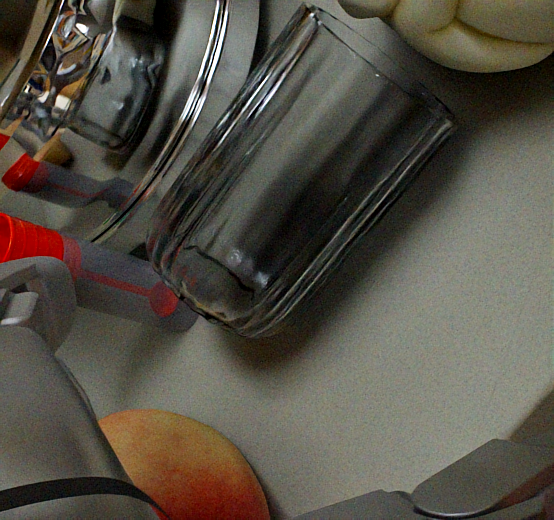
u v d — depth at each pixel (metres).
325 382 0.356
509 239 0.321
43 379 0.150
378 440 0.335
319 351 0.361
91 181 0.382
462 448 0.313
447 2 0.282
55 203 0.383
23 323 0.196
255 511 0.324
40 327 0.210
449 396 0.321
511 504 0.154
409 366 0.334
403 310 0.342
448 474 0.163
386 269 0.351
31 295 0.214
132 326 0.434
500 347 0.314
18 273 0.229
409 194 0.353
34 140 0.360
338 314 0.360
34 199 0.377
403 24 0.297
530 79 0.332
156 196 0.404
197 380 0.399
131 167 0.388
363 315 0.352
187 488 0.310
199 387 0.397
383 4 0.294
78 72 0.354
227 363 0.390
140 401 0.418
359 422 0.342
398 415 0.332
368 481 0.333
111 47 0.356
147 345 0.424
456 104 0.349
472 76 0.348
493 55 0.301
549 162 0.319
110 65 0.359
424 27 0.293
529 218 0.318
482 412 0.312
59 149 0.365
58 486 0.121
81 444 0.137
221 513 0.312
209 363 0.397
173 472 0.311
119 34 0.357
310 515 0.155
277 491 0.358
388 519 0.151
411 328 0.338
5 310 0.203
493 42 0.300
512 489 0.154
